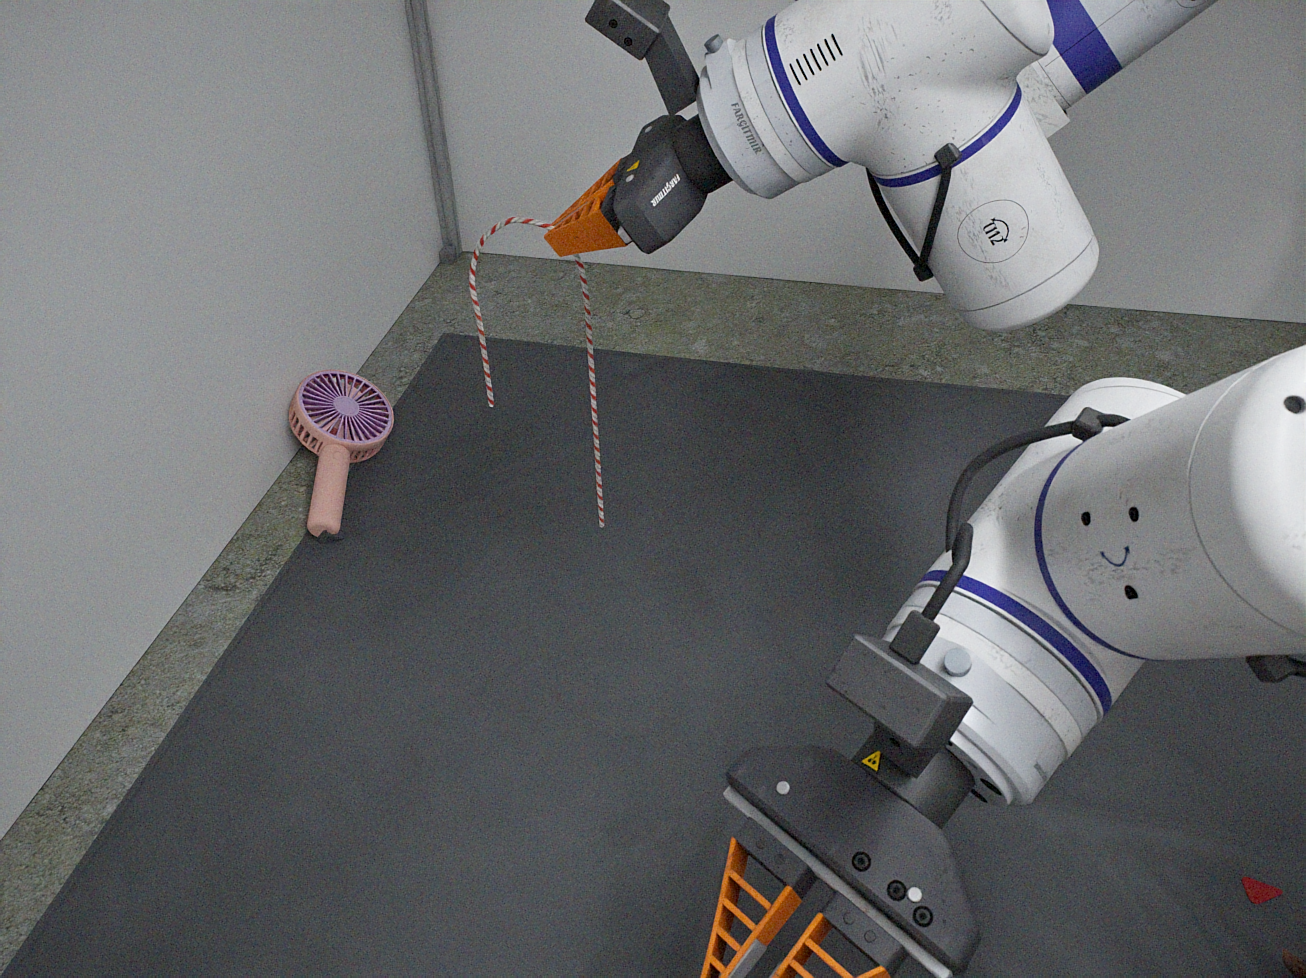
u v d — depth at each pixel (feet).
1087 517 1.420
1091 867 2.695
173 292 3.216
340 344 4.241
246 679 3.201
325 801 2.882
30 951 2.597
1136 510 1.312
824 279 4.855
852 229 4.683
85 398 2.914
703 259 4.921
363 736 3.037
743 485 3.819
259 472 3.785
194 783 2.935
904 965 2.518
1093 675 1.593
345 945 2.583
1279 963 2.512
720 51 2.282
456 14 4.483
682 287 4.869
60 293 2.784
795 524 3.659
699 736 3.010
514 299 4.820
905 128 2.179
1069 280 2.381
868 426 4.061
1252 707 3.053
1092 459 1.468
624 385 4.296
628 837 2.780
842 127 2.199
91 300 2.893
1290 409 1.144
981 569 1.652
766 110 2.214
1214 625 1.281
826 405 4.165
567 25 4.412
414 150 4.680
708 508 3.731
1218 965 2.510
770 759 1.675
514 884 2.689
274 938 2.601
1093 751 2.950
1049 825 2.782
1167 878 2.671
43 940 2.616
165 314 3.192
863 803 1.607
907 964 2.520
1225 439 1.172
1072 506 1.469
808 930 1.568
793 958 1.563
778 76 2.184
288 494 3.839
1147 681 3.127
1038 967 2.510
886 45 2.085
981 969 2.508
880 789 1.613
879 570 3.486
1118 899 2.632
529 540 3.628
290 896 2.681
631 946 2.564
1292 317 4.519
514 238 5.064
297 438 4.008
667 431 4.065
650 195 2.355
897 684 1.346
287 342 3.861
